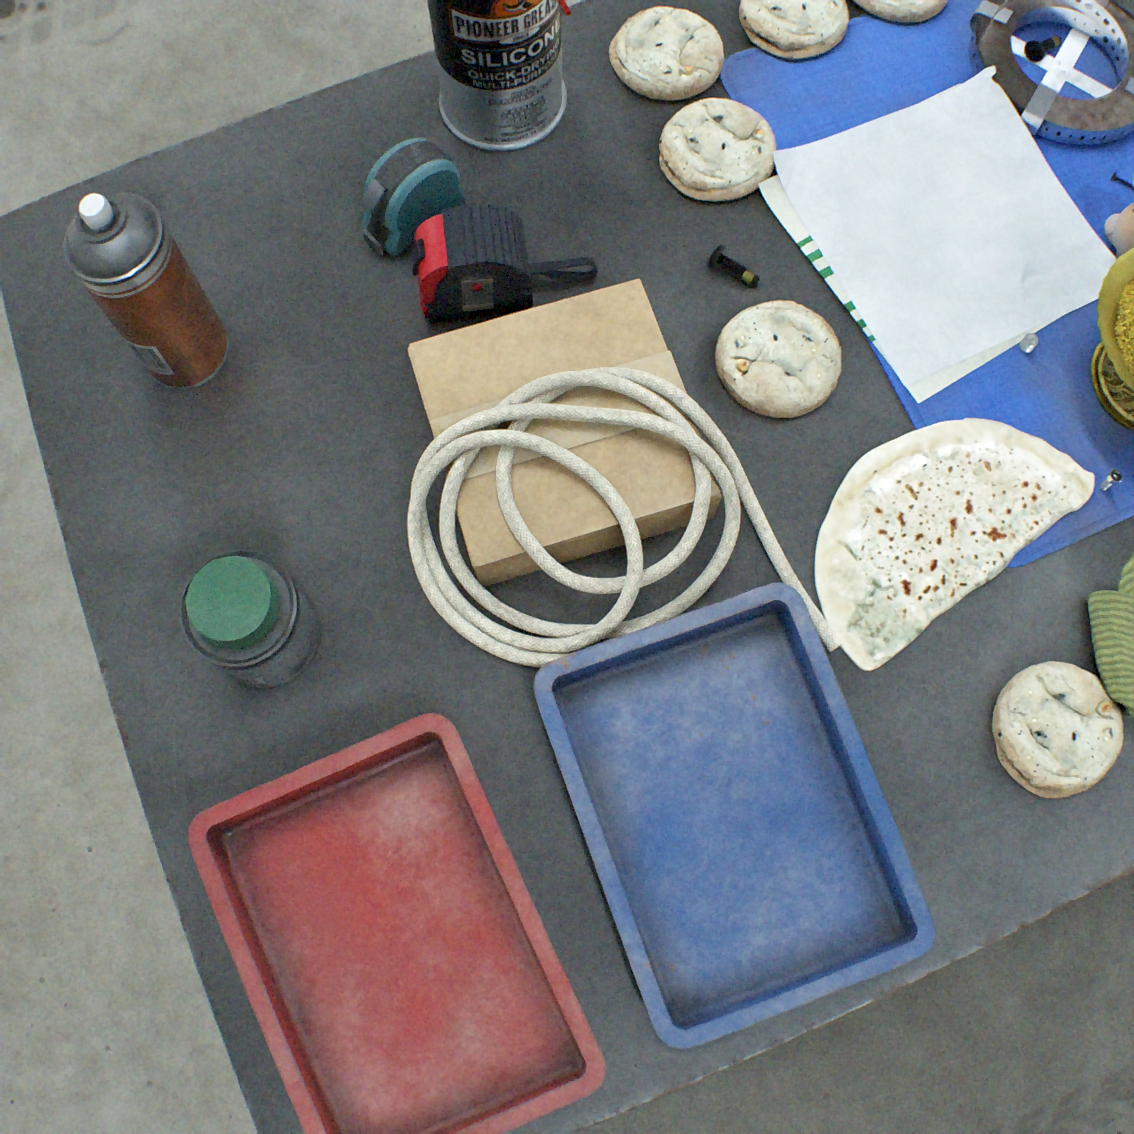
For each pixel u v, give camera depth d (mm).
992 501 822
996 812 771
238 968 710
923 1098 1498
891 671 799
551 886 759
